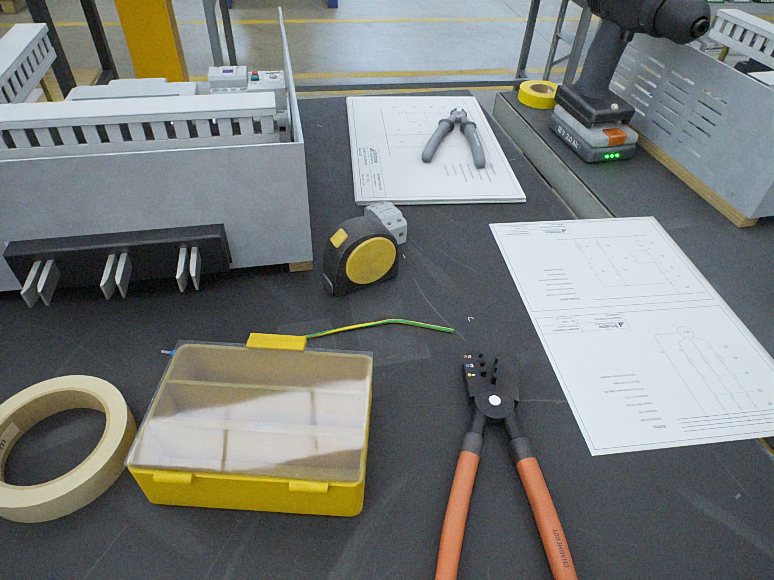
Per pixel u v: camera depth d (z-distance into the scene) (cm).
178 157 41.7
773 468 39.2
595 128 71.1
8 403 38.0
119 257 45.3
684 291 53.4
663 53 69.3
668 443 40.4
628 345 47.7
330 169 68.0
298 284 51.9
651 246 58.7
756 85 57.2
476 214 61.9
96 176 41.4
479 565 33.4
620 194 66.4
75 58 310.1
